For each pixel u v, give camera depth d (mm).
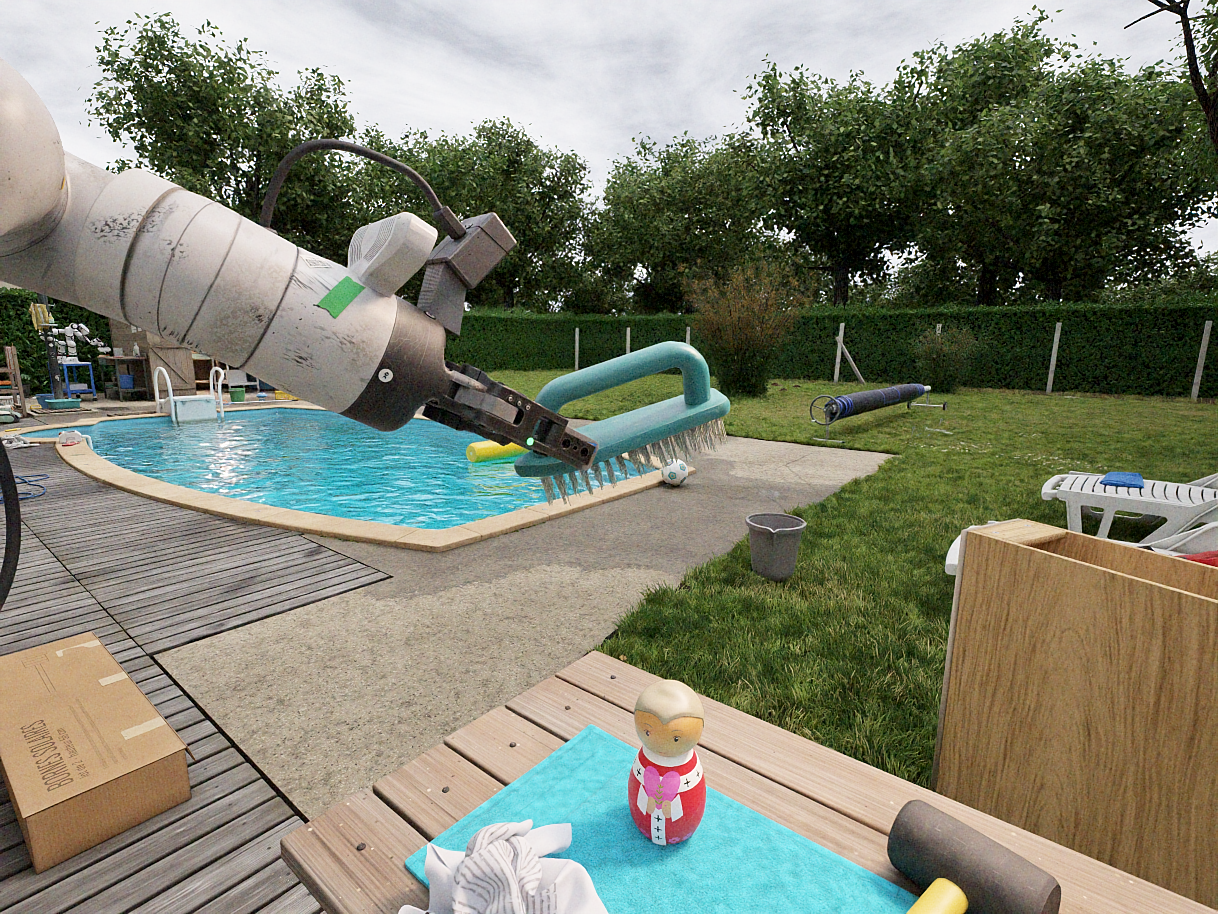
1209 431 8135
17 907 1223
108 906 1229
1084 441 7208
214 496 4322
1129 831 1164
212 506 4065
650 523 3873
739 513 4113
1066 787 1260
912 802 481
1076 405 11230
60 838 1320
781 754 621
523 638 2364
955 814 543
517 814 534
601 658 807
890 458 5670
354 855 496
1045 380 15226
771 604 2618
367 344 308
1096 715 1200
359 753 1699
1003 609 1349
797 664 2196
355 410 327
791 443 6994
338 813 540
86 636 2041
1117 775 1175
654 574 3023
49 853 1308
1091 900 459
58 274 272
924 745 1723
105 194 249
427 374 330
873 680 1979
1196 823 1071
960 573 1435
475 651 2262
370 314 310
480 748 627
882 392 8266
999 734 1380
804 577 2966
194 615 2526
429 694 1985
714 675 2047
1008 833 522
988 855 429
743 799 559
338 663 2172
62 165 237
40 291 273
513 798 553
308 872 481
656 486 4868
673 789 483
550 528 3757
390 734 1782
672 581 2936
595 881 468
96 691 1724
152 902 1237
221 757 1668
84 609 2577
